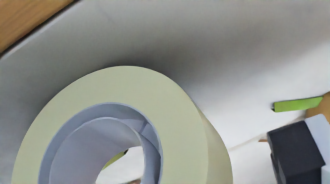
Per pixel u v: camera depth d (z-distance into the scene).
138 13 0.094
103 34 0.097
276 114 0.150
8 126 0.116
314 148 0.084
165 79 0.094
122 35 0.098
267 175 0.201
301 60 0.125
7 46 0.091
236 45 0.112
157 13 0.095
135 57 0.106
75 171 0.105
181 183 0.080
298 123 0.091
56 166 0.098
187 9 0.096
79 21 0.091
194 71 0.117
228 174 0.092
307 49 0.121
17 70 0.099
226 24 0.104
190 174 0.080
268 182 0.211
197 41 0.107
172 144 0.085
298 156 0.084
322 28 0.114
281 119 0.154
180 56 0.110
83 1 0.087
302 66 0.128
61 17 0.089
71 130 0.104
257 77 0.127
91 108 0.101
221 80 0.123
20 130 0.120
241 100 0.136
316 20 0.111
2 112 0.110
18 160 0.103
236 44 0.111
